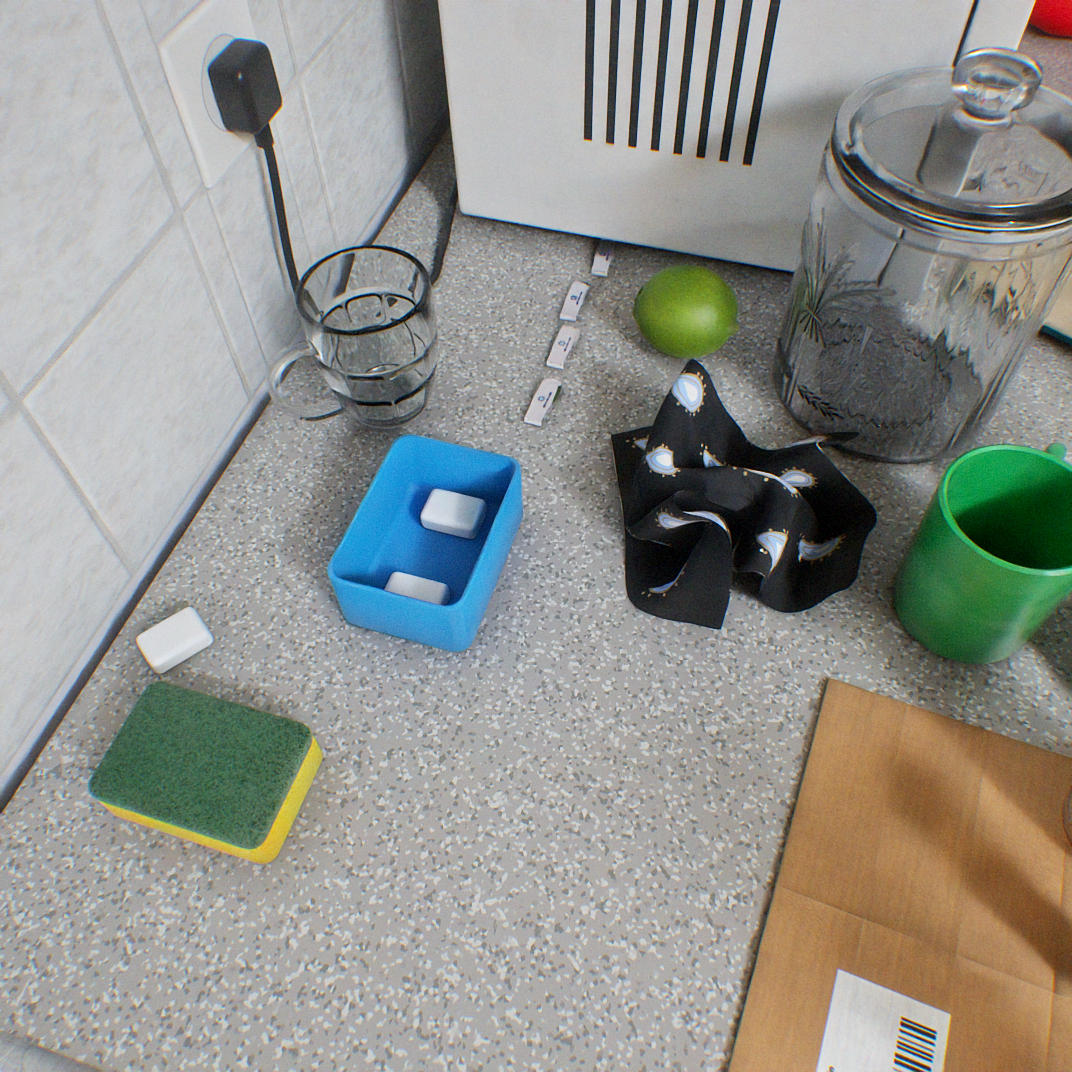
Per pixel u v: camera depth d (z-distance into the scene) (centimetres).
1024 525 52.1
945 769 48.5
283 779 46.0
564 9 59.5
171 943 44.7
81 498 50.5
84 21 43.0
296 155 63.0
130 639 54.5
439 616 50.0
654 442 55.3
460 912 45.3
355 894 45.9
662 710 51.1
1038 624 49.2
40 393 45.8
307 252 67.4
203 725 47.8
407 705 51.6
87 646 54.0
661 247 71.5
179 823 44.9
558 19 60.1
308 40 61.1
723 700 51.4
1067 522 49.3
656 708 51.2
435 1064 41.5
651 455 55.2
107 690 52.6
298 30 59.8
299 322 68.7
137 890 46.2
